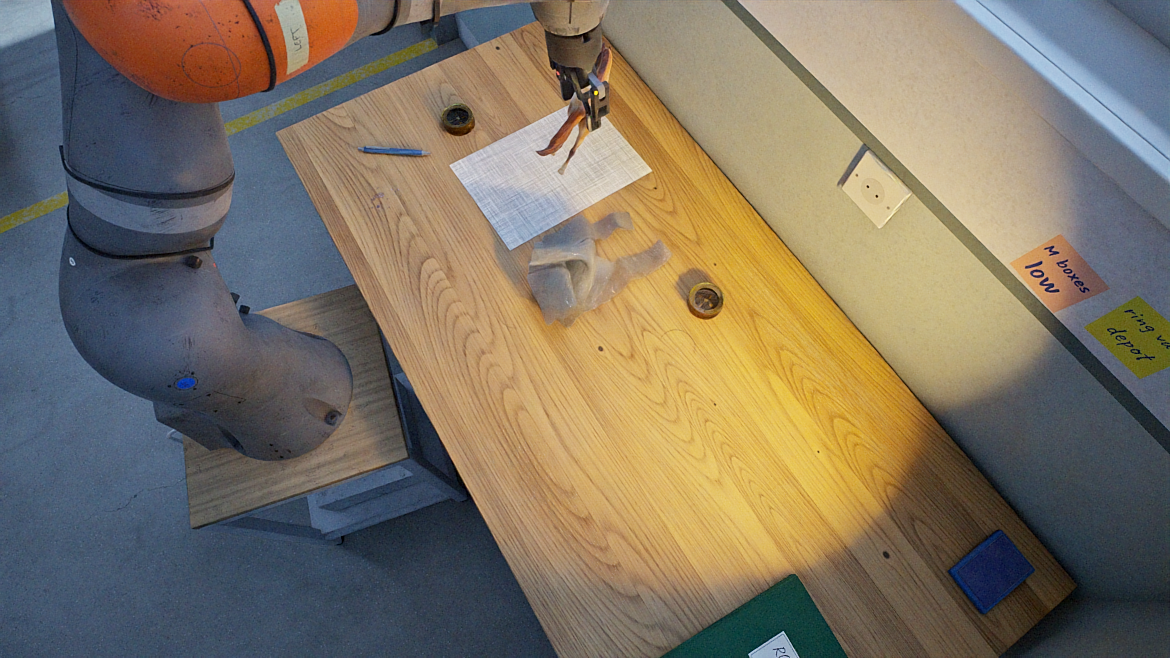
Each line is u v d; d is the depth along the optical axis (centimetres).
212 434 97.5
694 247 107.2
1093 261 62.7
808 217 100.1
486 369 97.3
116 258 62.5
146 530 155.7
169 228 56.9
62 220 191.4
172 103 53.0
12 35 222.0
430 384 96.1
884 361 99.5
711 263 106.0
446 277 103.7
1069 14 59.2
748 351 99.6
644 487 90.6
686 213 110.0
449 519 158.6
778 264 106.2
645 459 92.2
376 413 105.2
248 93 47.1
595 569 85.9
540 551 86.7
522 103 119.2
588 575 85.6
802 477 91.7
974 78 64.0
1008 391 81.4
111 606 148.5
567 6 68.1
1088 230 61.6
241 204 195.3
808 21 79.5
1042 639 86.0
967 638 83.5
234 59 43.3
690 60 106.7
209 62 42.5
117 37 40.3
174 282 67.6
